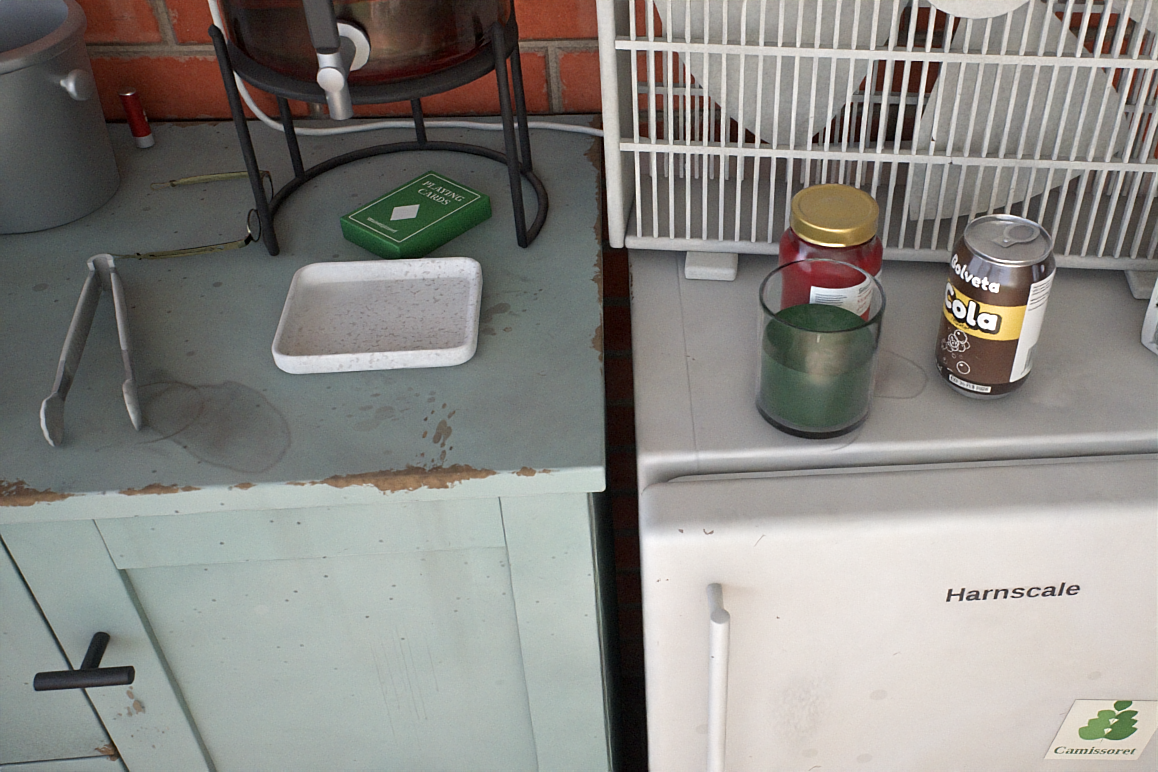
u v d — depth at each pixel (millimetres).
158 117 1032
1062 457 777
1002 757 886
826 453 756
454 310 820
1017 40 827
